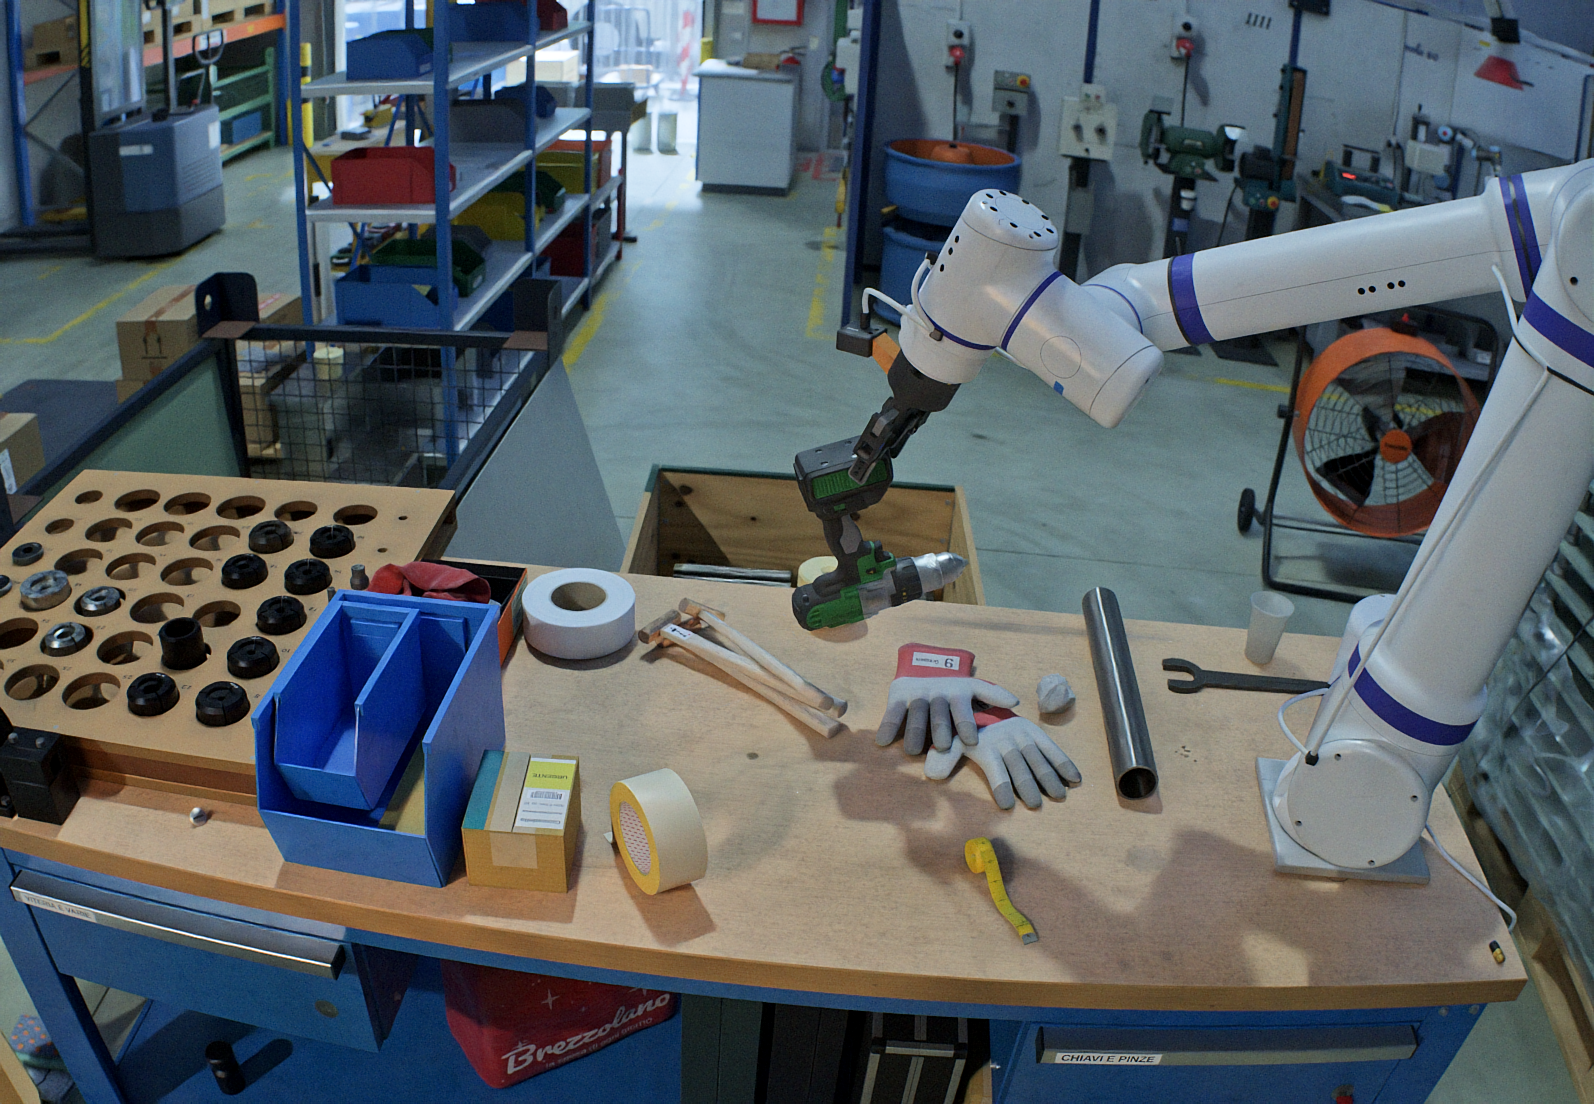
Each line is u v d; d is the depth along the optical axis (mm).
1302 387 3684
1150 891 1342
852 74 5093
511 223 4711
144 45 7124
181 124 6261
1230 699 1678
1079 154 5385
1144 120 5370
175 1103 1696
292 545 1801
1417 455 3565
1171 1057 1241
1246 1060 1238
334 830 1252
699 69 7691
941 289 1236
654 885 1282
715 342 5388
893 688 1627
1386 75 5318
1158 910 1315
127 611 1618
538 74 10278
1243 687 1696
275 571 1733
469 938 1276
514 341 3139
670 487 3190
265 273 6217
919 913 1311
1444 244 1044
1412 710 1077
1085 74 5570
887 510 3182
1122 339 1171
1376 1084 1302
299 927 1327
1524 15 7846
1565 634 2345
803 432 4588
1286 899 1325
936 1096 1508
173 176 6309
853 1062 1819
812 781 1502
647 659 1712
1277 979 1215
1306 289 1149
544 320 3192
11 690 1515
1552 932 2217
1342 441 4875
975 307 1220
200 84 7930
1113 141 5332
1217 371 5495
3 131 6901
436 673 1496
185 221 6509
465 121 4495
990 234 1173
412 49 3548
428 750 1221
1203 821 1449
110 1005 2106
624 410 4696
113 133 6097
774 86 7508
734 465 4317
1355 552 3997
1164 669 1738
